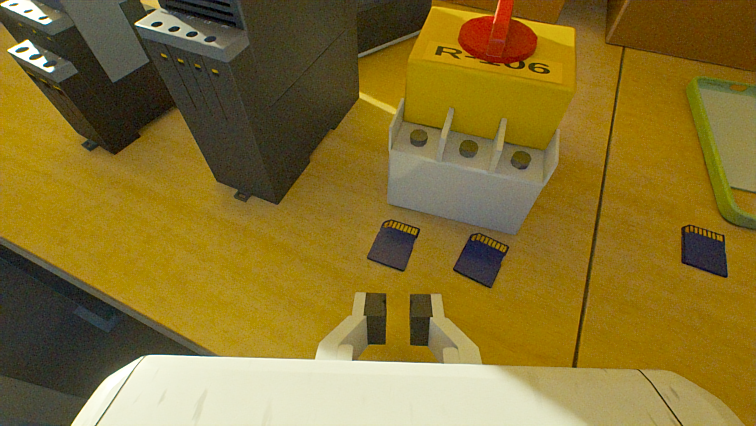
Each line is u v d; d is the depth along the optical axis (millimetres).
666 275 220
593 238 240
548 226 239
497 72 183
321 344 145
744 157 273
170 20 171
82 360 880
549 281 217
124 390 121
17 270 1014
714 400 112
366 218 242
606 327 201
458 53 191
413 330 164
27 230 235
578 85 325
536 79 180
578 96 316
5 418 337
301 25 203
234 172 238
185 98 198
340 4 234
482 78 185
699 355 193
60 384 849
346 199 251
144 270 219
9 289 982
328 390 119
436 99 202
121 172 263
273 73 195
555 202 250
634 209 247
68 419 403
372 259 222
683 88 324
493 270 218
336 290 213
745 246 231
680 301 210
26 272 710
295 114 229
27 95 312
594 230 244
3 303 960
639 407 112
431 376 123
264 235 234
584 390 117
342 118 296
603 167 269
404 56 349
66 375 860
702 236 233
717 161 258
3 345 899
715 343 197
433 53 191
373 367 127
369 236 234
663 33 339
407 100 208
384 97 314
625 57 350
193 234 234
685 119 300
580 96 316
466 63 186
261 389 120
